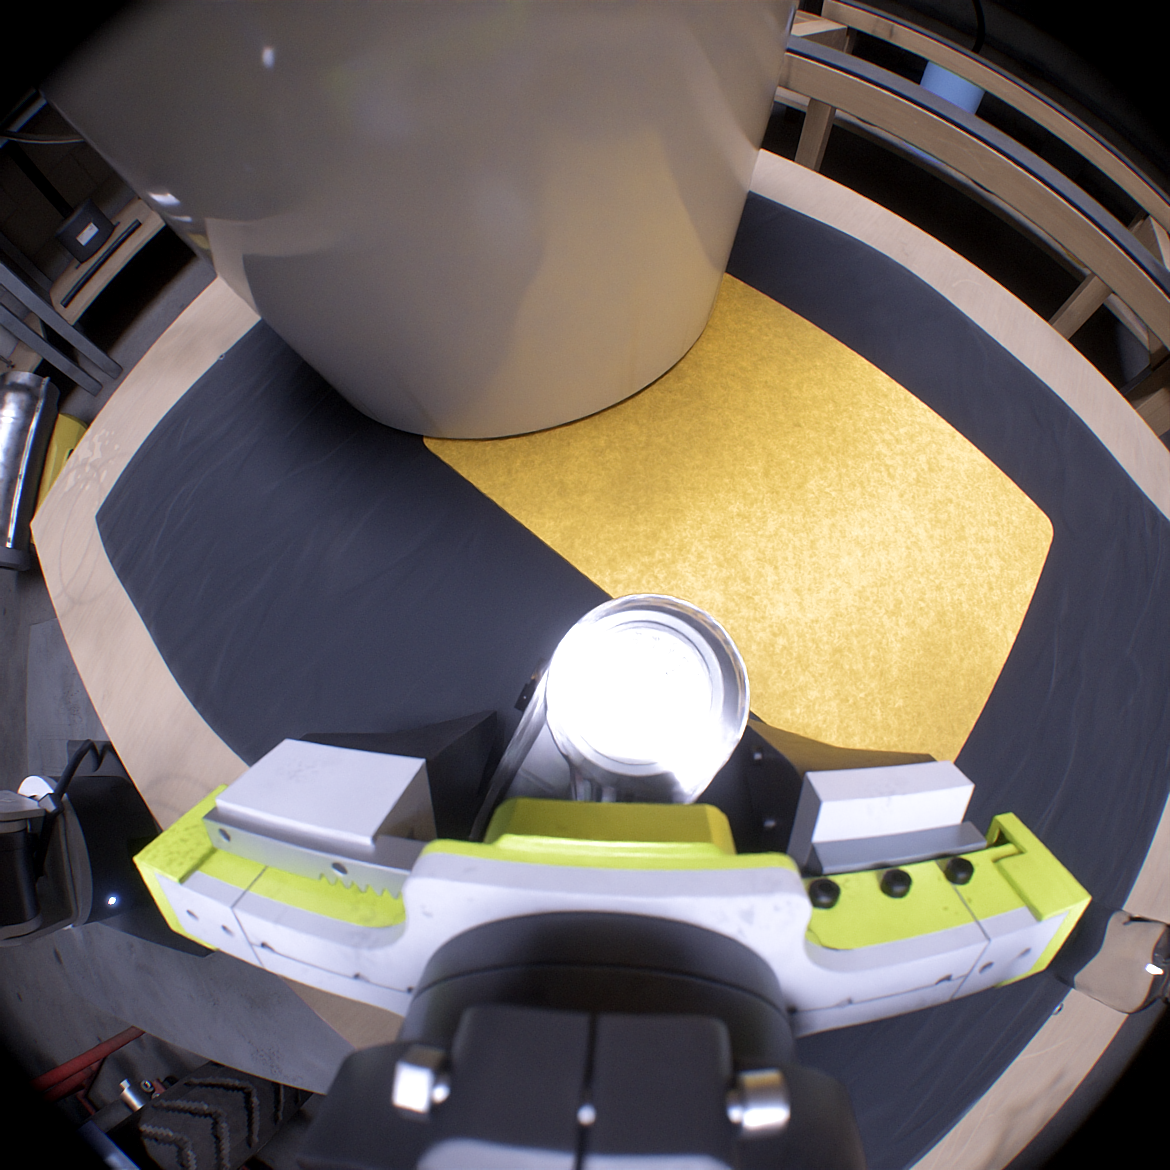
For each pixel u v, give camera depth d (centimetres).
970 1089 11.2
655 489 19.3
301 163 6.8
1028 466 18.9
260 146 6.1
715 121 8.8
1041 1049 11.1
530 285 11.9
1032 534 17.7
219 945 6.8
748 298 21.6
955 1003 13.1
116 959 21.0
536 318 13.3
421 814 9.8
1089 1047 10.2
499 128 7.1
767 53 7.5
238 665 19.0
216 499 21.3
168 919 6.9
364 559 19.8
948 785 8.3
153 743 18.5
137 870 19.5
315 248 9.3
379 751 10.8
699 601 18.1
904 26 33.4
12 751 76.3
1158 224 27.2
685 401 20.2
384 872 7.0
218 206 7.6
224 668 19.0
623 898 5.4
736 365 20.5
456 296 11.7
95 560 21.4
